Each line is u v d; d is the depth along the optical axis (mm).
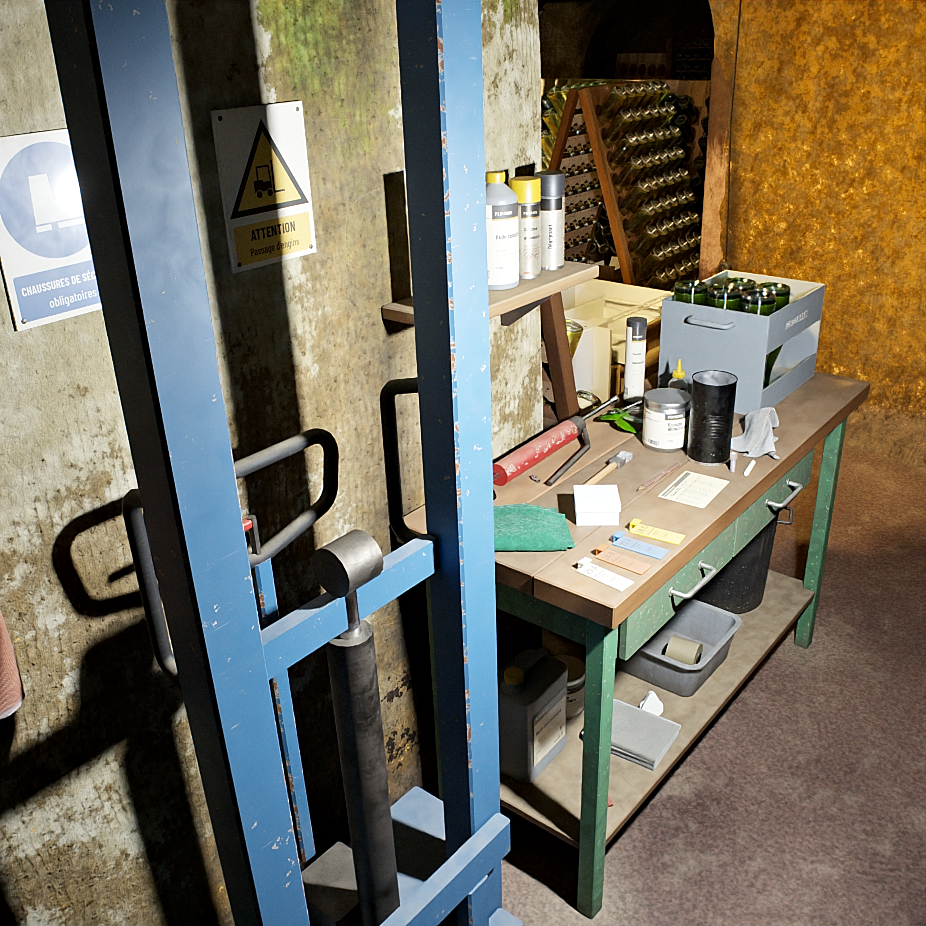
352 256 1688
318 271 1635
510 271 1839
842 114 4025
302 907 1408
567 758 2246
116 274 942
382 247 1741
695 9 8537
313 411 1714
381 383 1837
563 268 1996
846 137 4048
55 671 1425
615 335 3629
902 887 2109
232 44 1390
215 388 1038
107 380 1373
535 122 2018
